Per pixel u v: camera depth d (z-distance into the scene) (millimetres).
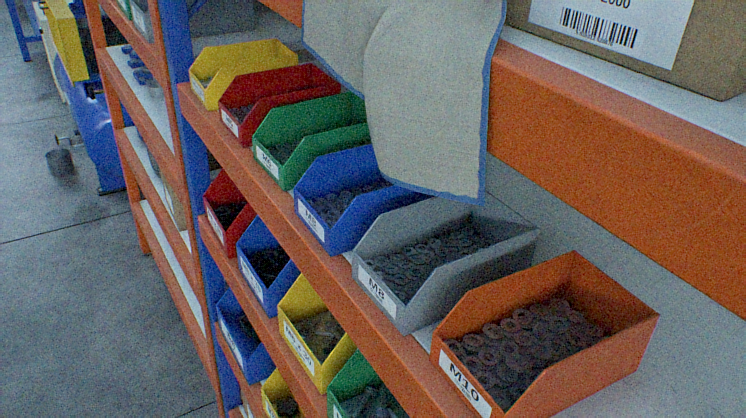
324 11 498
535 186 842
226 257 1154
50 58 3751
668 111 290
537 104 322
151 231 2305
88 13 2029
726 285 255
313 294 990
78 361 2112
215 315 1440
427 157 394
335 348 853
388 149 412
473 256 586
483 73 349
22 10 5539
